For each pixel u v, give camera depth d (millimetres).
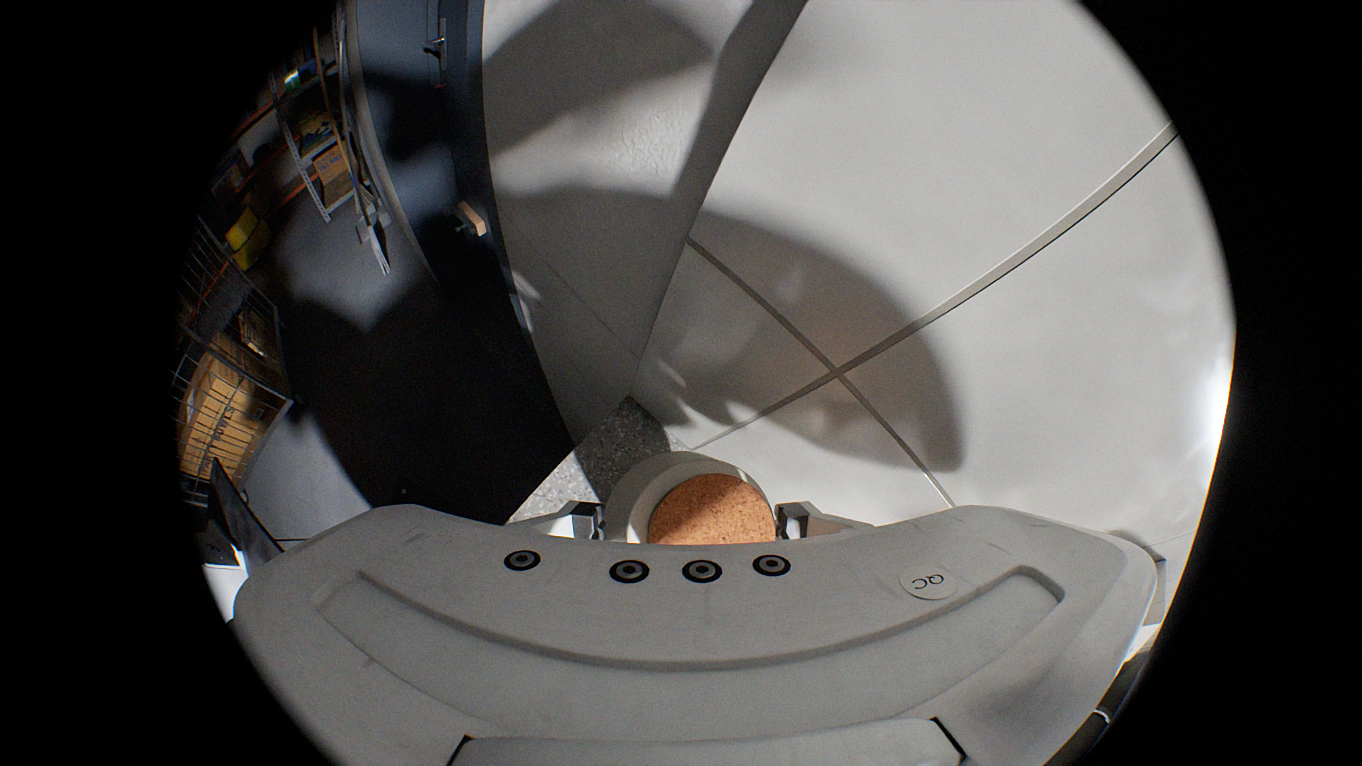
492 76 74
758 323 93
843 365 83
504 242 192
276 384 395
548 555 54
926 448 81
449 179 613
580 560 54
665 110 63
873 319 67
